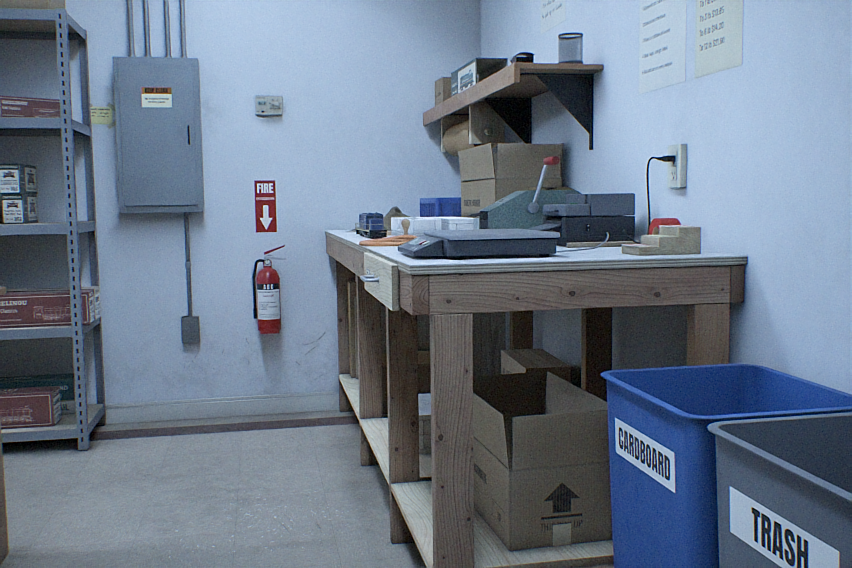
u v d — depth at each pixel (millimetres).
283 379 4187
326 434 3798
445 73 4209
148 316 4034
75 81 3879
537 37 3385
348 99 4127
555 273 1888
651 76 2422
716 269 1964
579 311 3031
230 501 2960
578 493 2074
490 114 3538
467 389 1872
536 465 2041
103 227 3959
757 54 1911
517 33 3639
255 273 4035
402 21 4145
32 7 3440
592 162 2870
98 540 2631
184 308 4064
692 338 1977
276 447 3606
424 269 1824
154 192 3875
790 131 1802
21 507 2928
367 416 3316
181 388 4094
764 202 1903
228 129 4030
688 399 1881
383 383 3371
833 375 1691
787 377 1773
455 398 1868
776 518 1227
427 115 4070
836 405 1623
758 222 1928
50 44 3844
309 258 4159
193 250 4048
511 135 3771
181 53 3929
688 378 1878
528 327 3413
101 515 2843
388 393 2537
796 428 1436
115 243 3976
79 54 3864
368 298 3275
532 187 2792
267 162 4079
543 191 2735
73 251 3511
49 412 3605
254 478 3204
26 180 3604
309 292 4174
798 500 1174
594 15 2814
